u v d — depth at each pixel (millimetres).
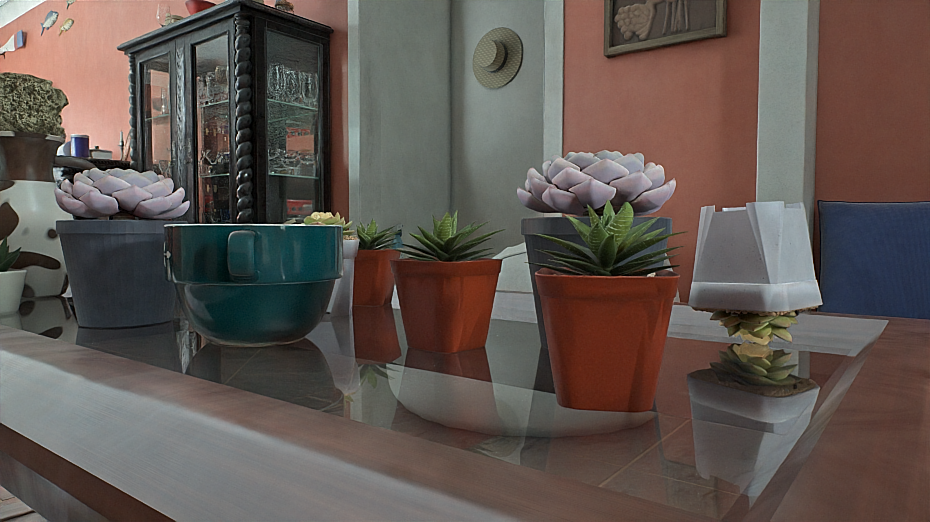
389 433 190
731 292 404
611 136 2254
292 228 392
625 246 273
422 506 144
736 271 404
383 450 175
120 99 4615
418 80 3718
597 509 138
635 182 364
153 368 280
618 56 2227
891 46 1736
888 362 295
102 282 481
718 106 2024
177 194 511
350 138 3089
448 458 169
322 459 171
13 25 5920
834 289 1702
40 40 5523
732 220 407
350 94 3078
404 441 183
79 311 492
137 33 4419
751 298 393
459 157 3940
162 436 206
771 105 1755
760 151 1777
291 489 164
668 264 1671
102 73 4785
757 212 394
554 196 374
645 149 2178
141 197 485
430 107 3812
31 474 346
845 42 1803
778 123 1746
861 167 1789
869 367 284
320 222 556
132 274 487
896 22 1728
